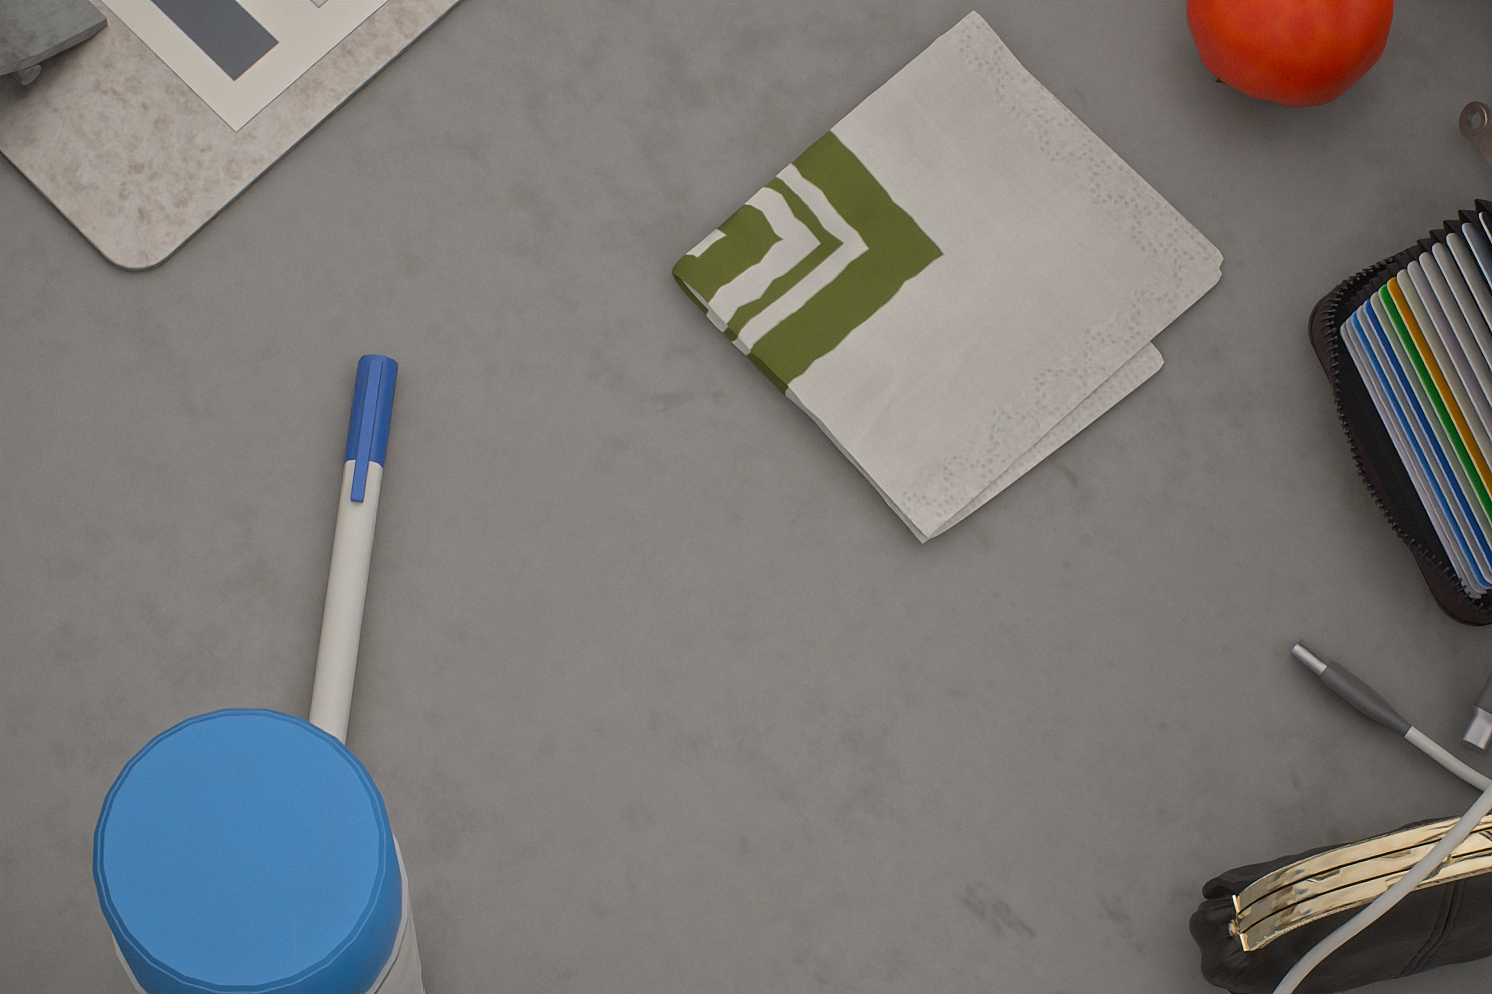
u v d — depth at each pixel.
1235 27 1.035
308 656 1.010
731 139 1.064
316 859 0.790
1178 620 1.025
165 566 1.016
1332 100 1.052
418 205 1.053
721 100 1.068
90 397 1.030
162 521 1.020
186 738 0.797
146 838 0.790
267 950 0.783
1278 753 1.014
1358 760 1.014
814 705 1.012
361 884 0.789
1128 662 1.020
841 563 1.025
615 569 1.022
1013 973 0.991
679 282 1.046
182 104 1.056
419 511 1.024
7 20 1.045
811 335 1.039
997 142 1.064
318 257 1.047
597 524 1.026
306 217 1.050
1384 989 0.994
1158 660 1.021
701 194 1.058
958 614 1.022
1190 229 1.061
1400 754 1.015
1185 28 1.082
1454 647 1.026
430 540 1.022
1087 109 1.072
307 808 0.794
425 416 1.033
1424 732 1.018
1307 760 1.014
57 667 1.005
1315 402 1.047
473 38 1.070
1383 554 1.034
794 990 0.987
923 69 1.065
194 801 0.793
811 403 1.028
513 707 1.008
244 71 1.059
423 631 1.014
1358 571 1.032
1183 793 1.009
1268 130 1.073
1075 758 1.011
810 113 1.068
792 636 1.018
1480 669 1.024
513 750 1.004
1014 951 0.993
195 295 1.041
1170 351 1.050
